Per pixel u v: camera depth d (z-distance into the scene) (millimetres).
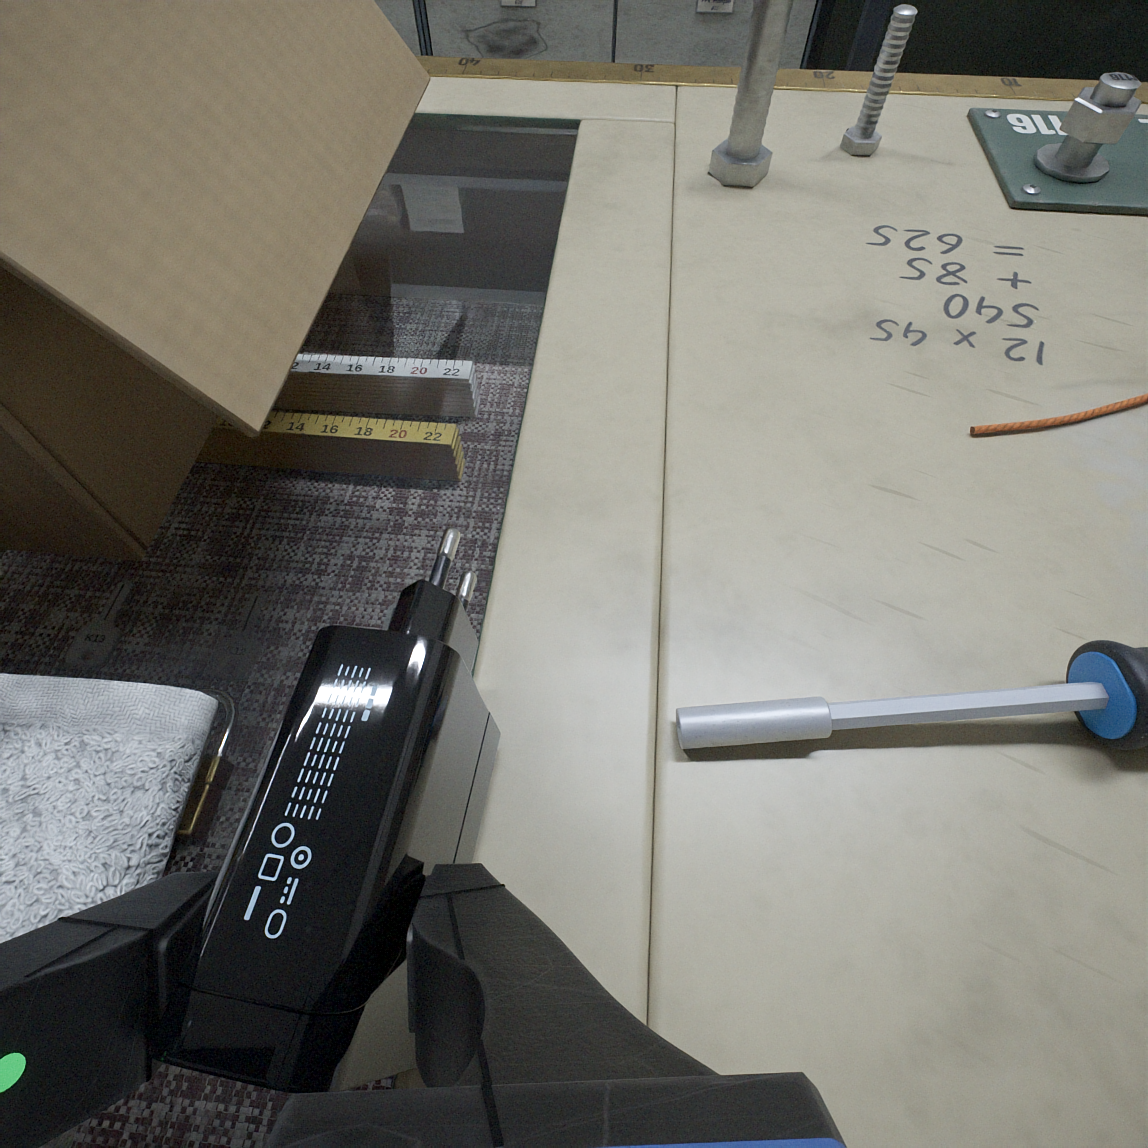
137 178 145
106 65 145
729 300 265
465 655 153
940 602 190
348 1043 92
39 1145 86
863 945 144
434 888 108
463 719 130
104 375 179
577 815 159
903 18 282
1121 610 188
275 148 180
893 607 189
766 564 197
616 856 154
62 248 128
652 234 290
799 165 321
